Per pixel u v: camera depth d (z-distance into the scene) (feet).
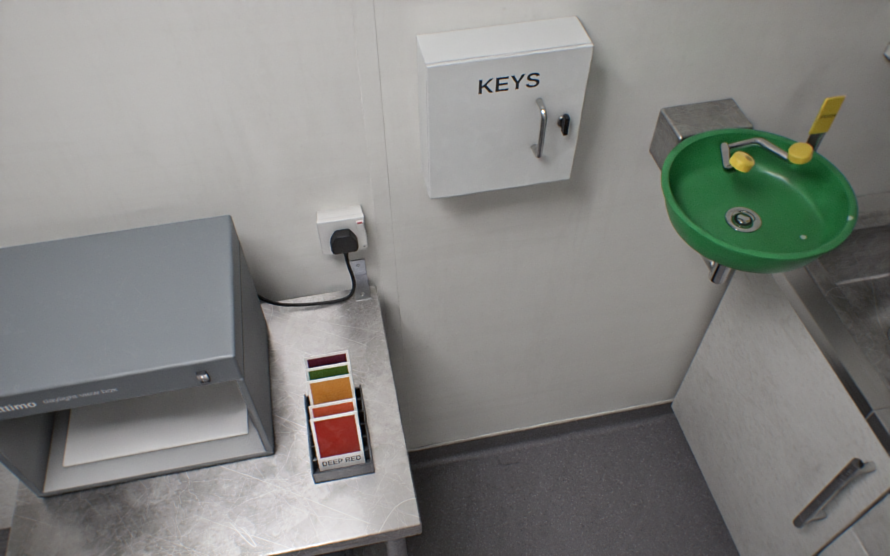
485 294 5.246
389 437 4.033
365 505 3.785
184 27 3.268
